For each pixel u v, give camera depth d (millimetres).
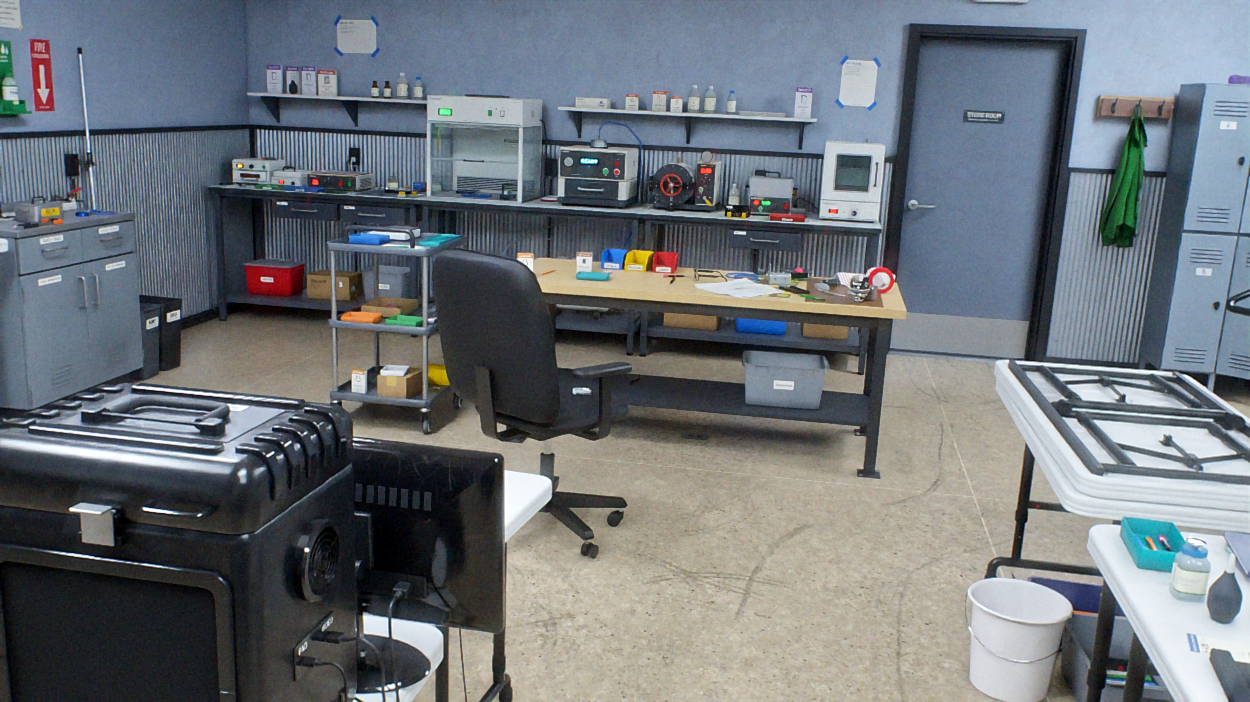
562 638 3291
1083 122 6751
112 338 5503
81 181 5995
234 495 1344
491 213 7529
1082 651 2996
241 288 7770
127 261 5571
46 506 1399
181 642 1402
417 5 7326
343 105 7357
